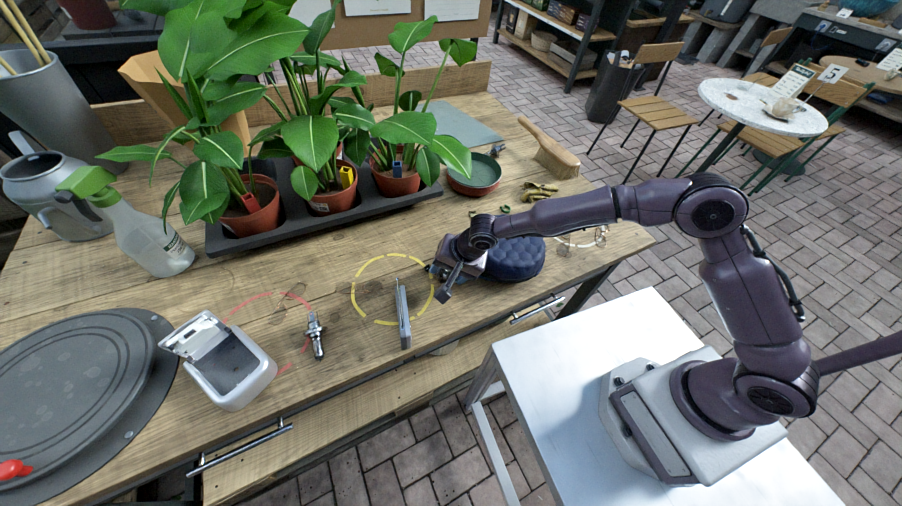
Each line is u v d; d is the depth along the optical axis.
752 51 3.928
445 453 1.151
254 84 0.545
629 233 0.839
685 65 4.054
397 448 1.149
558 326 0.821
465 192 0.861
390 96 1.155
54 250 0.667
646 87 3.490
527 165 1.003
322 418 0.944
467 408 1.204
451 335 0.628
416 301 0.657
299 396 0.525
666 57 2.043
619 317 0.852
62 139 0.711
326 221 0.709
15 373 0.483
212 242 0.647
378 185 0.799
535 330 0.808
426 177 0.697
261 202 0.672
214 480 0.833
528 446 1.184
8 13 0.634
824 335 1.602
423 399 1.065
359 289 0.665
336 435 0.919
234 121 0.817
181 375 0.531
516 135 1.115
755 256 0.381
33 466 0.415
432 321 0.631
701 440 0.517
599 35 2.947
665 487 0.615
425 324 0.626
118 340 0.526
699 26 4.068
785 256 1.948
